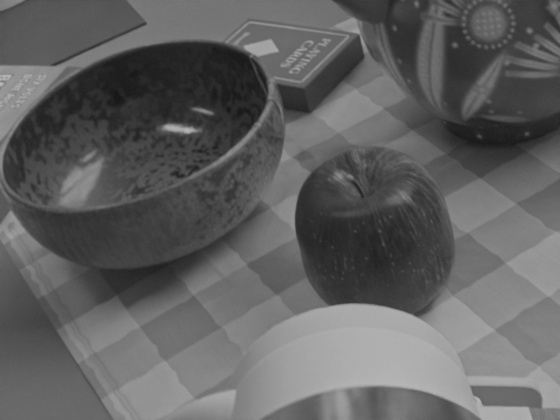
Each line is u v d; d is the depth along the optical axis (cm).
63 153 62.5
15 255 61.7
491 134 63.3
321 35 71.5
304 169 64.3
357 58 71.7
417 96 59.9
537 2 54.6
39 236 54.4
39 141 61.0
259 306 56.3
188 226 54.4
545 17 55.1
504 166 62.6
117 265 55.4
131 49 63.2
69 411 52.4
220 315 56.1
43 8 84.4
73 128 63.1
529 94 58.1
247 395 39.5
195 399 52.1
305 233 51.4
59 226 52.9
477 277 56.2
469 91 57.6
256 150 55.5
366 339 39.8
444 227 52.8
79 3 84.0
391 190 50.9
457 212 60.1
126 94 64.6
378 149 53.3
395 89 69.4
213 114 65.0
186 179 53.0
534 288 55.3
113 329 56.2
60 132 62.4
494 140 63.6
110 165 63.9
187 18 80.0
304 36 71.7
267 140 56.4
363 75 71.1
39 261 61.0
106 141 64.4
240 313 56.1
